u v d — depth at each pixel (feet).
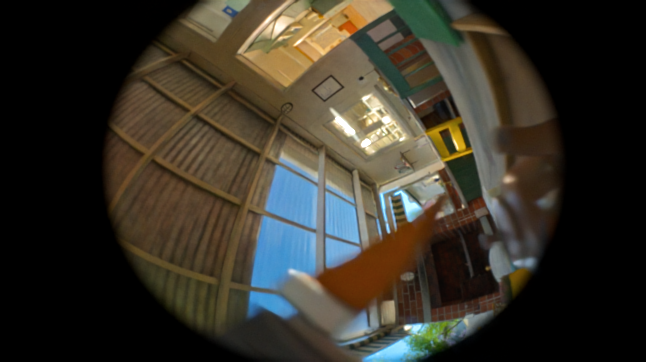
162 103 3.986
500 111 0.658
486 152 1.584
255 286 3.534
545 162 0.260
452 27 0.590
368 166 11.421
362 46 2.085
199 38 4.902
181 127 4.168
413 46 4.405
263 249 4.530
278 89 7.360
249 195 4.629
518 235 0.285
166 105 4.135
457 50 0.779
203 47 5.277
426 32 0.864
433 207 0.250
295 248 5.373
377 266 0.177
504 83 0.536
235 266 3.656
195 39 4.864
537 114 0.409
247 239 4.330
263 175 6.108
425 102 5.883
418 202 24.759
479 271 5.629
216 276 3.120
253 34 5.351
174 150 3.881
